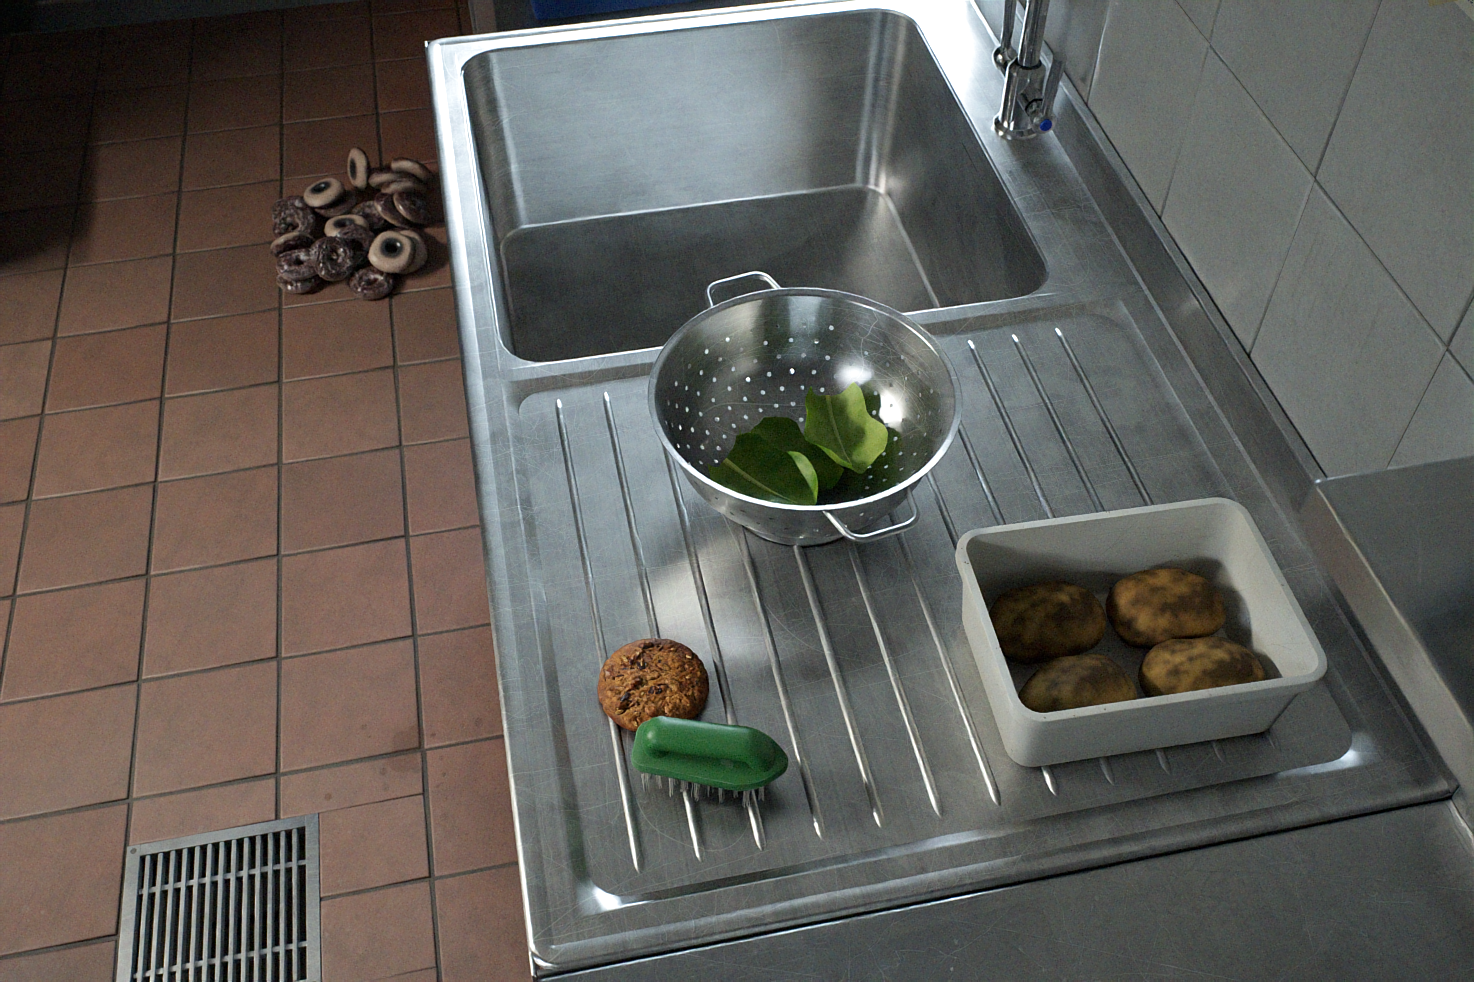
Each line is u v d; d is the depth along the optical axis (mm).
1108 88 1498
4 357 2635
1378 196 1069
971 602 1084
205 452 2479
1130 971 974
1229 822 1047
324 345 2658
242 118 3140
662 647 1140
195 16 3414
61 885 1946
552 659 1149
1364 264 1100
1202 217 1341
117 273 2792
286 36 3360
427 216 2871
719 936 990
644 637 1165
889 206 1955
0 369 2614
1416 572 618
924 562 1217
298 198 2911
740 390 1289
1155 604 1123
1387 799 1060
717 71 1814
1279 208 1207
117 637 2219
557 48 1748
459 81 1687
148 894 1942
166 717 2123
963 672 1143
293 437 2502
